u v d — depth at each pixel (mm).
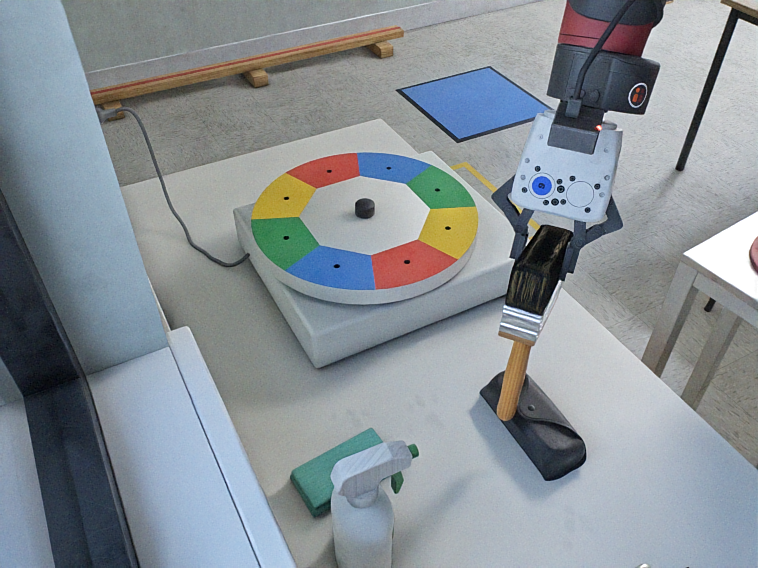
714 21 4226
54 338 593
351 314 978
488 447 910
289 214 1085
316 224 1065
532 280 710
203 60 3647
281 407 957
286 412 951
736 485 869
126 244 623
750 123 3316
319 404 961
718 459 897
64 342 602
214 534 568
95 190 577
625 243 2644
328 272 983
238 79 3655
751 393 2109
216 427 646
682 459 897
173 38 3517
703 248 1192
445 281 1008
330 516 837
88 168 562
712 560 798
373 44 3866
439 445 912
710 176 2982
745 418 2041
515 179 733
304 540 814
